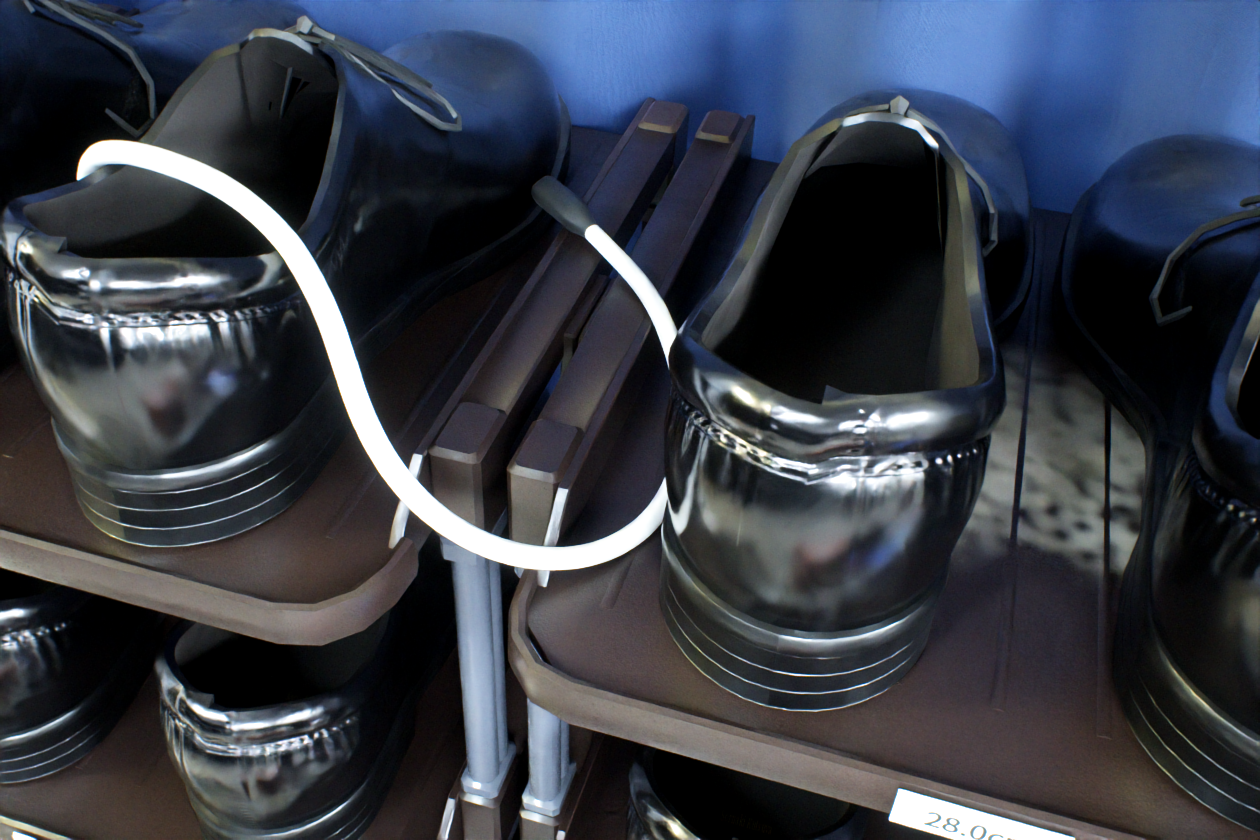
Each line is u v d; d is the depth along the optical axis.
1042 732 0.330
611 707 0.329
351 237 0.386
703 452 0.294
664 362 0.446
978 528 0.388
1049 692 0.340
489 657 0.441
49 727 0.503
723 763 0.330
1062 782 0.319
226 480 0.358
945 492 0.289
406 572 0.369
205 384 0.333
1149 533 0.348
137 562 0.359
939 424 0.275
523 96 0.506
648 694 0.334
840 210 0.501
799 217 0.497
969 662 0.347
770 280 0.460
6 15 0.415
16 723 0.494
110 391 0.326
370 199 0.396
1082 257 0.462
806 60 0.588
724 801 0.484
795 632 0.314
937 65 0.531
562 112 0.547
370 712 0.470
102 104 0.457
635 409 0.426
